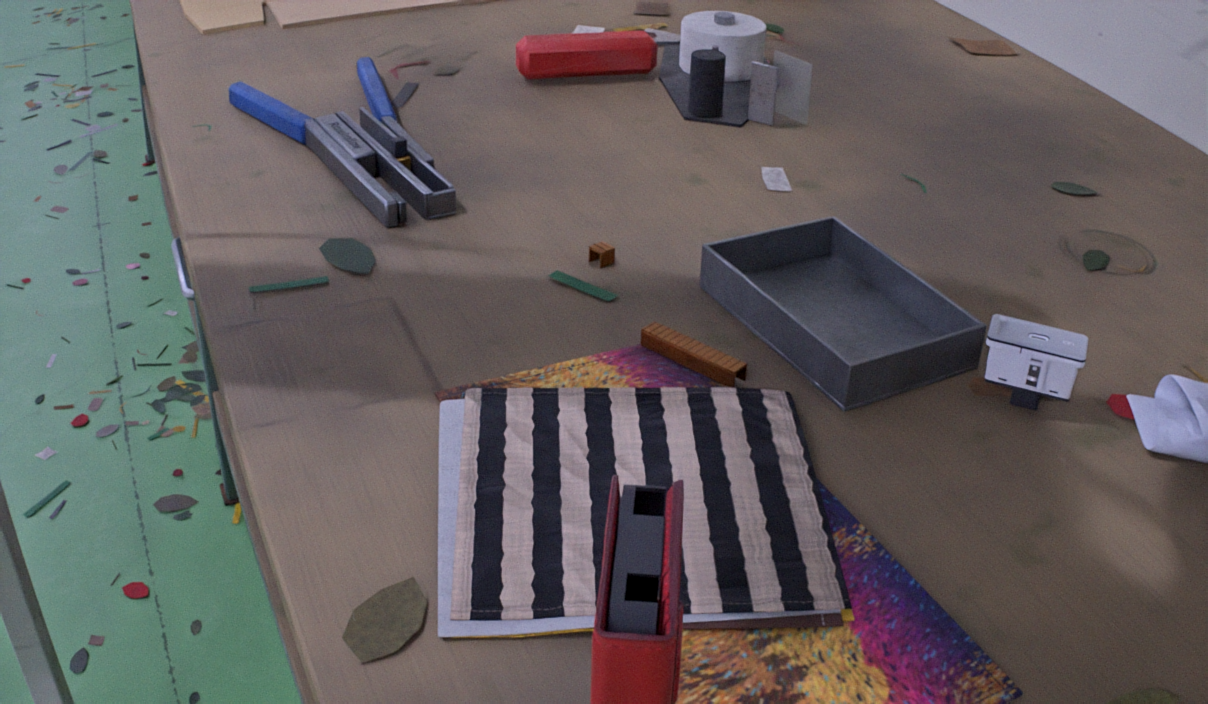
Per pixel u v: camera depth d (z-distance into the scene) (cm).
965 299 79.9
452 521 60.3
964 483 64.0
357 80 109.9
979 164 98.3
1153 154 103.1
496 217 87.5
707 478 62.8
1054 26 120.8
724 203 90.2
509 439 65.1
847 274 81.2
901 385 70.3
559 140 98.9
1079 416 69.2
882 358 68.3
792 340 71.9
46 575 170.7
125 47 365.6
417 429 66.8
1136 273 84.1
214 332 74.4
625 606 35.7
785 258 81.9
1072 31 118.4
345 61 114.2
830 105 107.4
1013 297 80.4
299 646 54.5
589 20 125.1
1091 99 113.6
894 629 54.7
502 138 99.1
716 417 67.1
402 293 78.6
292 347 73.2
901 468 65.0
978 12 131.8
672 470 63.3
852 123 104.1
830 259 82.9
